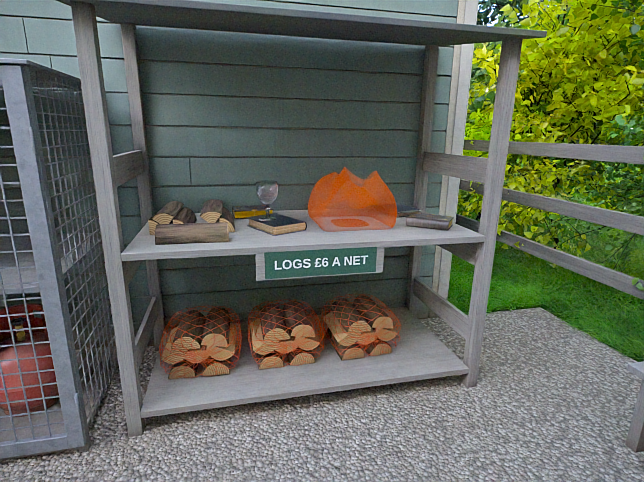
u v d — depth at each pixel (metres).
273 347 1.708
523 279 3.075
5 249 1.596
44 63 1.673
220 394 1.562
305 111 1.969
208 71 1.825
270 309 1.814
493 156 1.537
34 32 1.638
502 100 1.473
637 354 2.070
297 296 2.217
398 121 2.091
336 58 1.938
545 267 3.309
